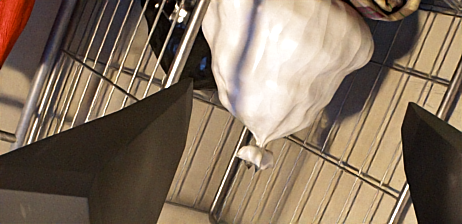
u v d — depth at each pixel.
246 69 1.335
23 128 1.527
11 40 1.239
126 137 0.127
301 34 1.291
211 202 2.245
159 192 0.157
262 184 2.091
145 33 1.891
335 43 1.326
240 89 1.372
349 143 1.795
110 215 0.122
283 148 1.963
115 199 0.123
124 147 0.121
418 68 1.637
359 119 1.714
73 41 1.795
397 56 1.709
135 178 0.133
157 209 0.158
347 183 1.768
